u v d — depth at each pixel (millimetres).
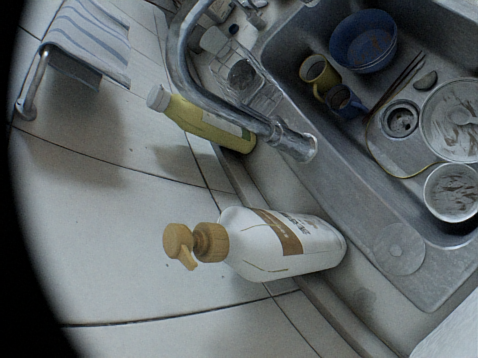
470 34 538
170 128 371
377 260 381
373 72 709
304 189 446
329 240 357
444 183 568
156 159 289
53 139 131
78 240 111
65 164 135
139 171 244
